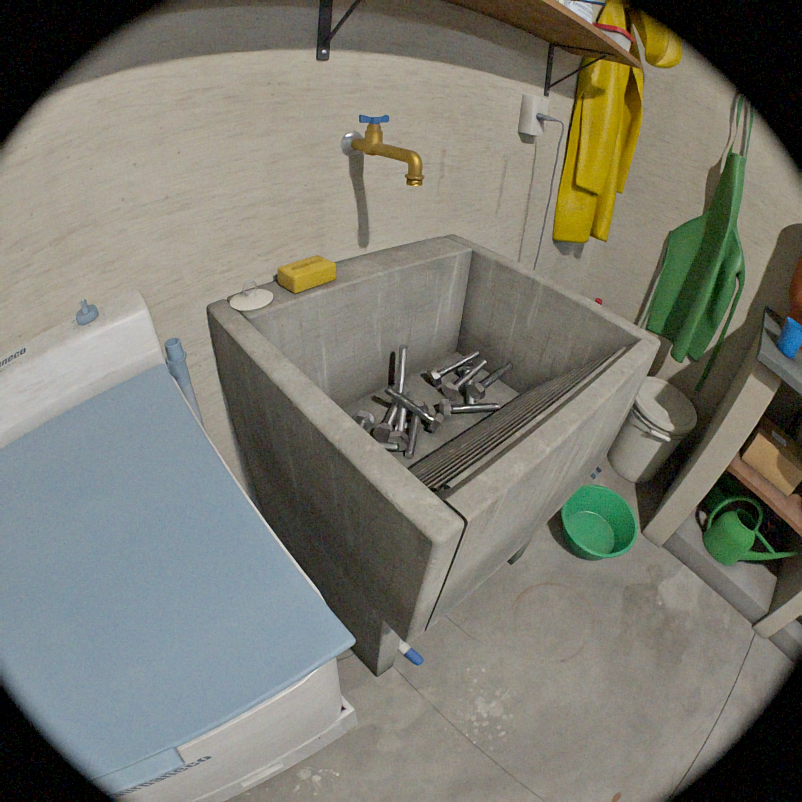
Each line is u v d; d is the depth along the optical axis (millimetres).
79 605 270
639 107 911
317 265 705
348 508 511
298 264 707
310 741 584
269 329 678
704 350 1322
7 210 330
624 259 1479
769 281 995
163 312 620
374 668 940
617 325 715
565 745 821
